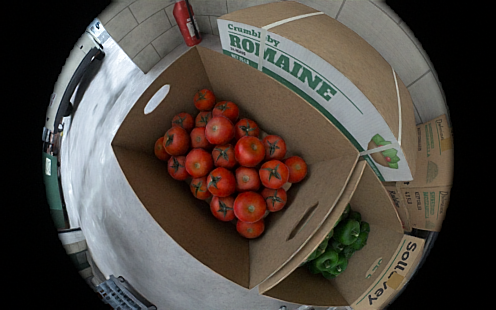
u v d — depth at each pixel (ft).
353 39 0.547
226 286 1.464
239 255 0.736
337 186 0.563
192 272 1.505
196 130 0.947
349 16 0.492
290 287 0.579
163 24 1.368
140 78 2.119
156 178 0.844
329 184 0.650
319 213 0.550
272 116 0.962
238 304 1.361
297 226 0.758
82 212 1.493
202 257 0.503
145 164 0.850
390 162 0.543
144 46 1.490
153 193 0.666
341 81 0.501
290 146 1.202
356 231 0.788
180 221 0.659
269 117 1.010
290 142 1.128
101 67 2.681
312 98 0.791
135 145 0.813
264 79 0.640
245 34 0.610
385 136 0.480
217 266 0.503
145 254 1.514
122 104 2.016
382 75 0.483
